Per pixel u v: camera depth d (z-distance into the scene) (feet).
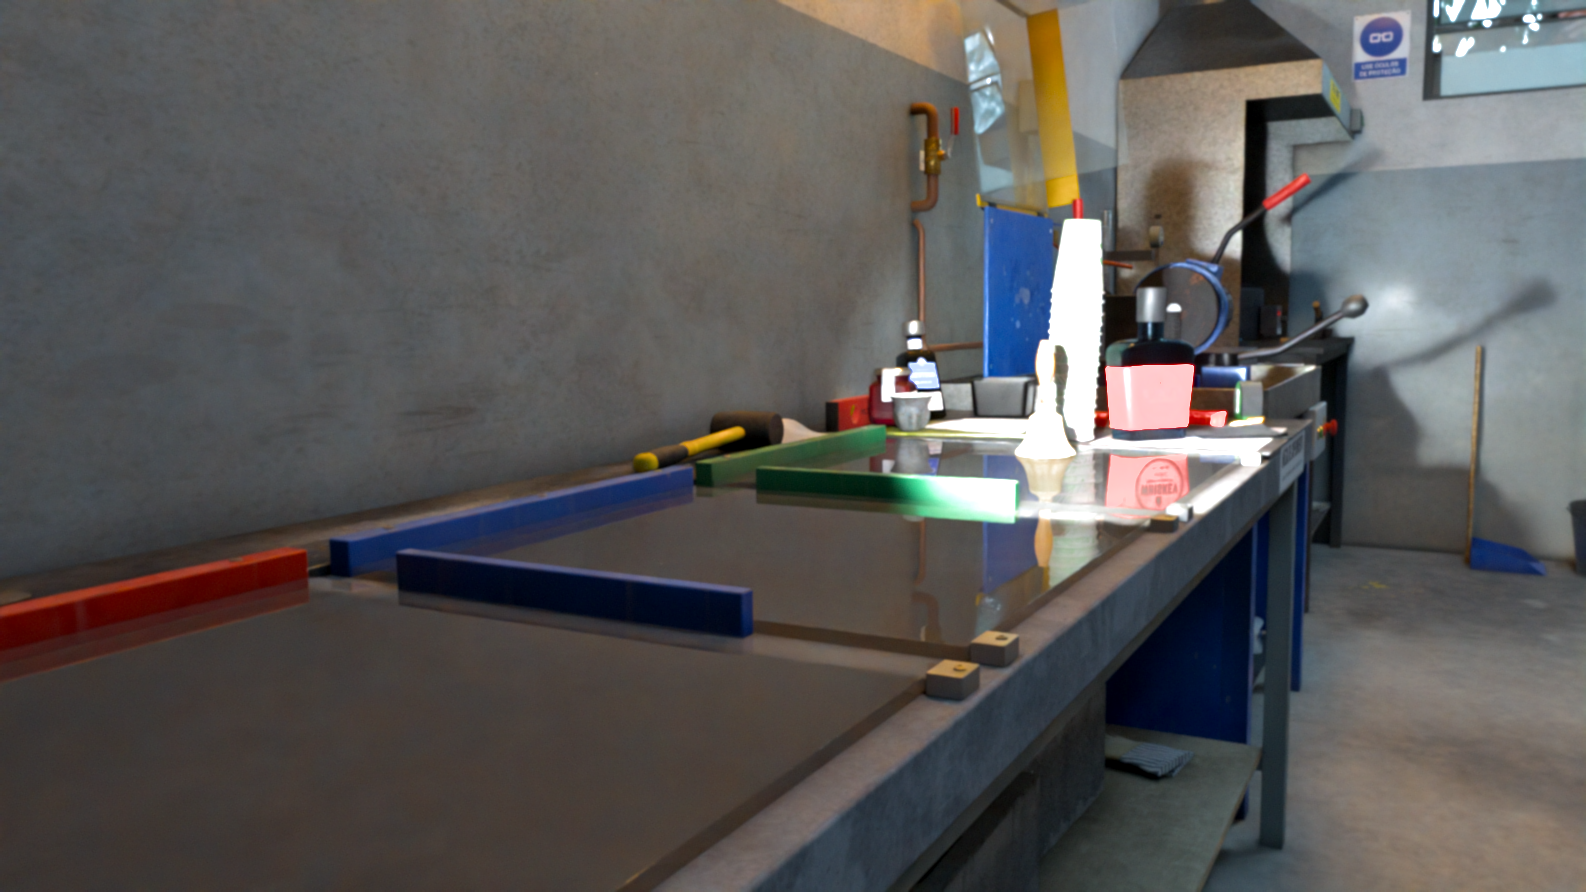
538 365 4.999
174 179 3.560
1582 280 14.472
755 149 6.439
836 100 7.232
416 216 4.385
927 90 8.427
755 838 1.617
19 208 3.183
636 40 5.487
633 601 2.727
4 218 3.152
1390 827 7.426
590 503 4.154
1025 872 5.018
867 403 7.000
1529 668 10.593
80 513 3.359
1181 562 3.771
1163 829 6.023
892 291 8.057
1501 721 9.269
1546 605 12.770
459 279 4.586
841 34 7.252
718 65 6.089
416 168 4.375
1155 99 12.698
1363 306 6.955
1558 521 14.857
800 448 5.464
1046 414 5.464
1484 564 14.435
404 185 4.329
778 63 6.612
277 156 3.864
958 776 2.112
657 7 5.616
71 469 3.332
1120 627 3.107
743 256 6.379
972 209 9.289
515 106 4.813
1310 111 15.537
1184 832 5.985
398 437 4.355
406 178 4.336
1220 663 7.515
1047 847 5.763
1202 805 6.305
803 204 6.929
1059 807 5.885
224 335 3.726
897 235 8.089
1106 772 6.770
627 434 5.555
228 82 3.701
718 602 2.614
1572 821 7.474
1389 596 13.258
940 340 8.834
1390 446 15.678
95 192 3.357
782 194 6.712
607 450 5.429
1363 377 15.746
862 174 7.584
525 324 4.919
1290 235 15.921
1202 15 13.609
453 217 4.545
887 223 7.941
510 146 4.798
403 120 4.313
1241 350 10.785
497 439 4.805
